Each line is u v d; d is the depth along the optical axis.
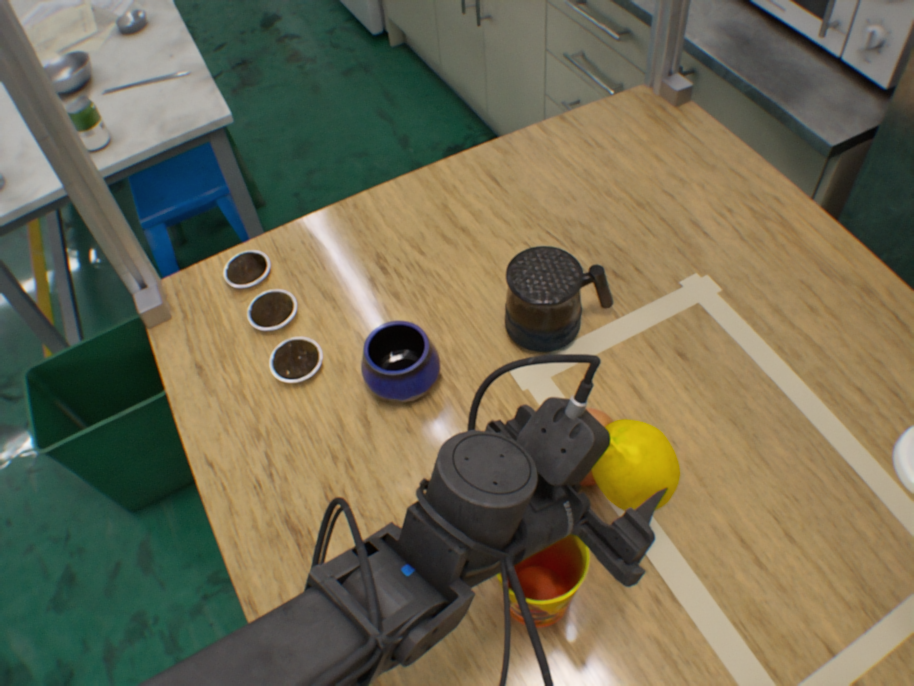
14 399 1.967
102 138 1.429
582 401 0.443
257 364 0.866
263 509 0.752
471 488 0.405
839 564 0.670
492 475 0.416
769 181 1.002
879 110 1.104
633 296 0.891
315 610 0.379
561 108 1.885
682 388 0.808
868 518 0.696
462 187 1.028
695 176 1.015
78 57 1.623
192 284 0.952
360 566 0.411
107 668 1.495
